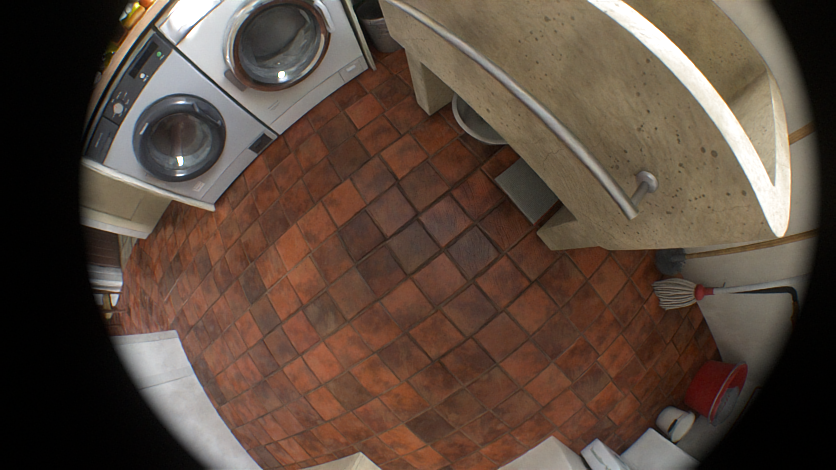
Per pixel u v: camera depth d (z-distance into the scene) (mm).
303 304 839
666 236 242
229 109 708
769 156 121
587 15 163
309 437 634
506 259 878
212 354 723
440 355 782
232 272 863
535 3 199
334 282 867
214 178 857
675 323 744
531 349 775
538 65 269
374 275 871
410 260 885
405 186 965
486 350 787
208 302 810
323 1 668
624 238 337
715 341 664
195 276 846
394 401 721
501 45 296
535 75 287
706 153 138
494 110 449
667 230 235
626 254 860
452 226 918
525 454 613
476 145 1007
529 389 724
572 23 183
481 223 919
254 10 479
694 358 663
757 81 189
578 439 620
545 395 711
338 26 810
